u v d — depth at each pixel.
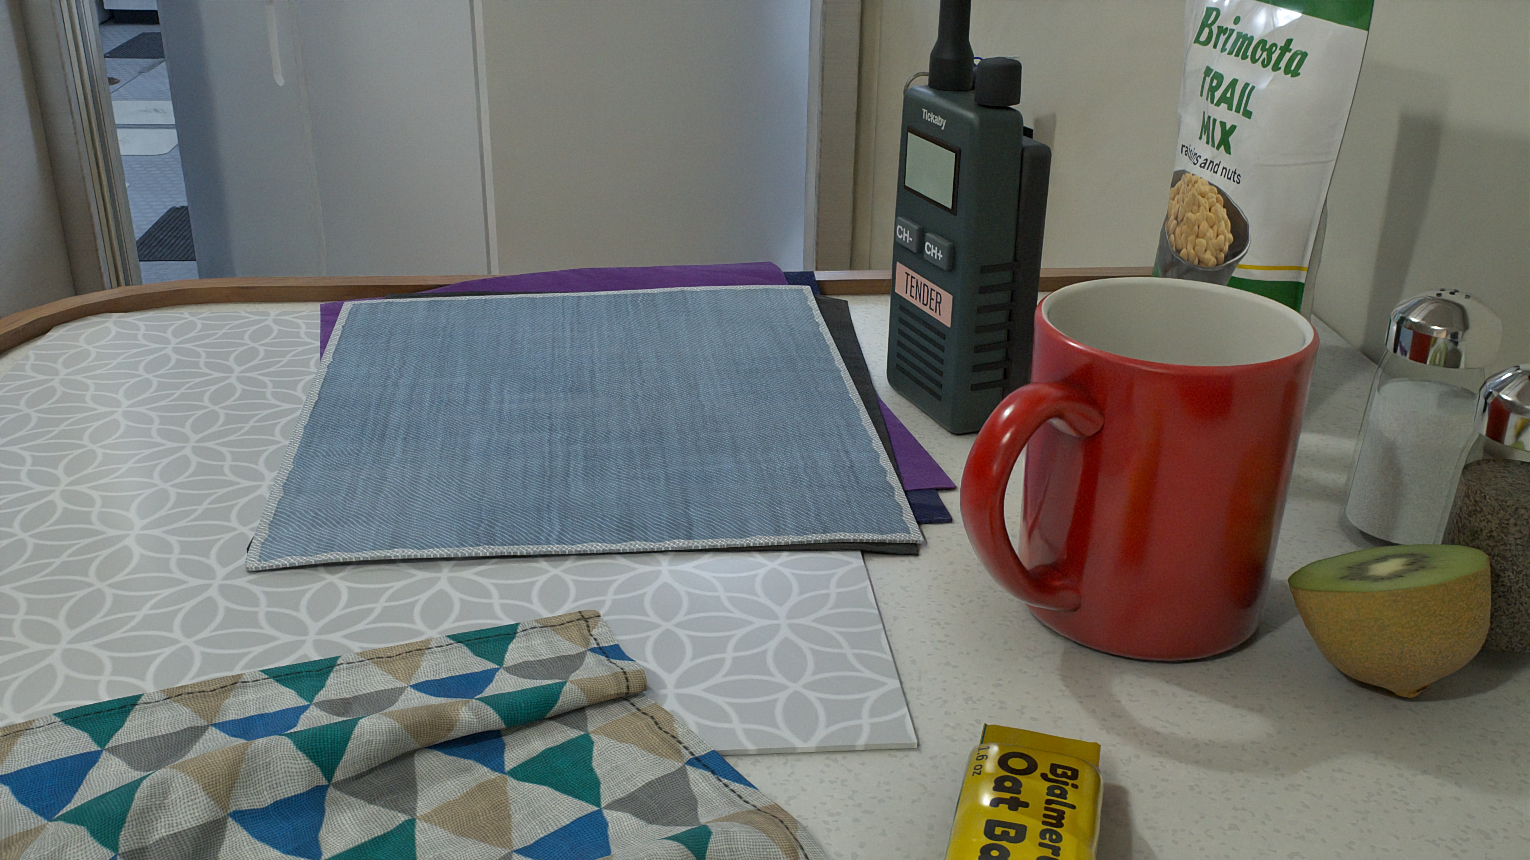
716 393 0.610
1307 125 0.560
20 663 0.432
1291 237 0.578
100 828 0.357
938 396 0.593
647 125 2.072
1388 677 0.413
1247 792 0.389
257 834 0.365
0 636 0.445
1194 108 0.631
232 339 0.671
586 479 0.535
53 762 0.388
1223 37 0.615
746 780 0.387
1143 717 0.418
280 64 2.296
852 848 0.366
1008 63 0.541
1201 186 0.614
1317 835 0.374
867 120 2.035
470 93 1.907
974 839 0.339
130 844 0.355
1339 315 0.708
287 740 0.377
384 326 0.676
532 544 0.493
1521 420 0.420
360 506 0.514
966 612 0.468
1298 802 0.385
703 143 2.153
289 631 0.449
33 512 0.517
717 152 2.177
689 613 0.461
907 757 0.400
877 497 0.529
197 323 0.689
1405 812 0.383
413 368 0.630
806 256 2.191
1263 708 0.423
